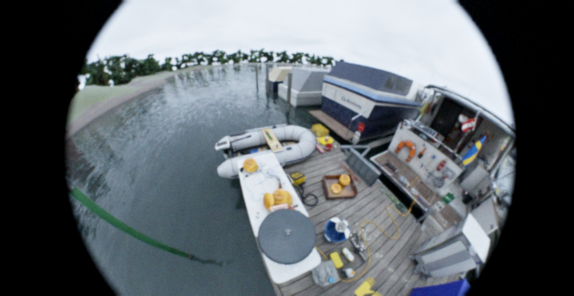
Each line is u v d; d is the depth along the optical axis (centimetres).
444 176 173.7
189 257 126.0
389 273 97.8
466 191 179.0
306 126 463.7
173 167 261.9
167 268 106.1
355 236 141.4
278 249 34.0
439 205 111.6
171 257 120.6
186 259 126.0
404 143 248.4
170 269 106.7
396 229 143.0
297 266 42.2
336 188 185.8
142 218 149.6
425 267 76.1
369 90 280.2
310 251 34.7
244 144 250.9
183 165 271.6
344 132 362.5
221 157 307.0
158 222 155.4
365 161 210.5
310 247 35.5
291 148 222.9
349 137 342.3
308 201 183.5
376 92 264.3
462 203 157.5
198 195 216.5
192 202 202.5
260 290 115.0
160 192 202.5
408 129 241.7
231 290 109.0
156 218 159.6
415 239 125.4
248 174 145.1
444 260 58.7
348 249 128.6
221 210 201.2
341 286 95.0
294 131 280.2
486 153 153.6
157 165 258.3
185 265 118.9
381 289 85.0
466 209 142.8
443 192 189.2
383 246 126.4
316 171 232.4
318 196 191.3
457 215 138.6
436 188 191.5
